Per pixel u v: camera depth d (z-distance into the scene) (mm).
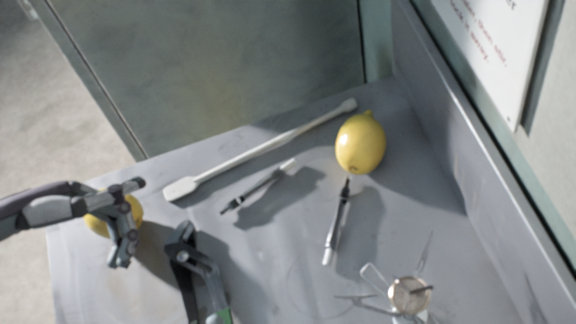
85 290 804
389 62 977
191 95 1087
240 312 756
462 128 676
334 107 886
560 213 553
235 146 879
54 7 872
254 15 987
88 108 2108
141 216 811
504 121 606
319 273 765
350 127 793
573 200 519
